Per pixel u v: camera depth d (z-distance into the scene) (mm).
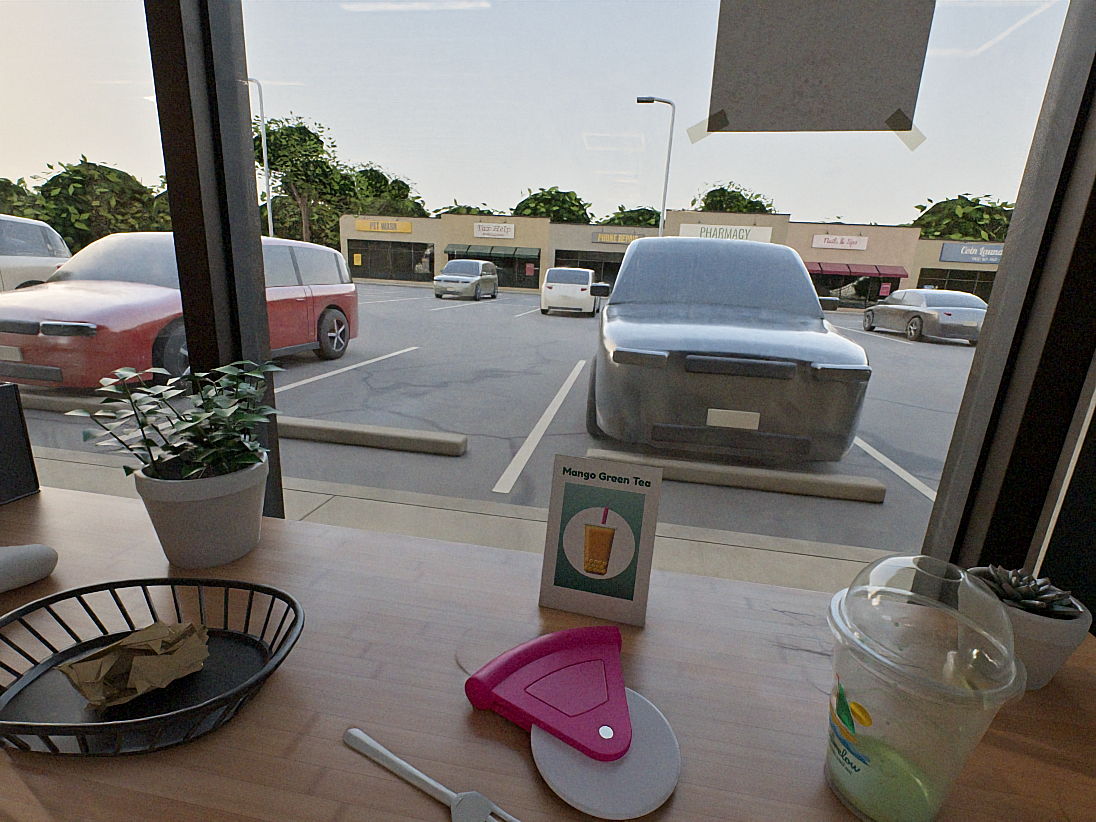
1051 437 573
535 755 342
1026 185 600
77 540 581
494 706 380
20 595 485
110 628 449
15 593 487
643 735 362
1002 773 360
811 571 2342
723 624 501
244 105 722
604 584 497
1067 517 572
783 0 549
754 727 386
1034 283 571
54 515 632
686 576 579
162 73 633
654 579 569
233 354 746
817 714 401
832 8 544
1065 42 563
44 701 370
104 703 350
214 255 695
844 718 321
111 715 362
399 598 512
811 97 566
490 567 574
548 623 488
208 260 687
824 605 540
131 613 469
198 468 515
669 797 330
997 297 630
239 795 316
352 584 530
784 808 327
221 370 510
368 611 490
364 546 602
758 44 562
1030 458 582
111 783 319
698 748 366
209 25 645
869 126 564
